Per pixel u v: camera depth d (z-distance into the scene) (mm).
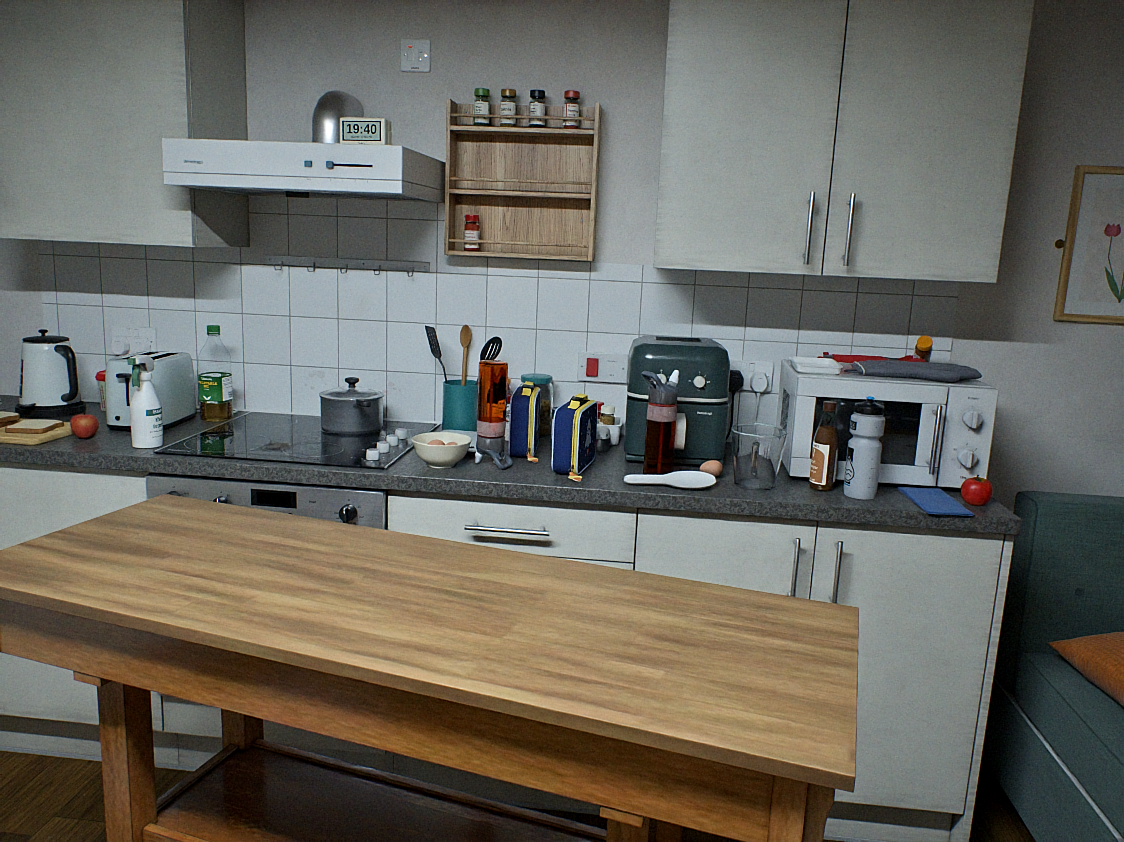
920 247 2073
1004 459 2469
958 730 2033
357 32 2442
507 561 1480
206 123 2298
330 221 2543
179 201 2250
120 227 2280
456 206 2498
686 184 2104
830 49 2013
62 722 2375
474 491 2026
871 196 2064
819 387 2075
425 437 2180
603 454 2322
